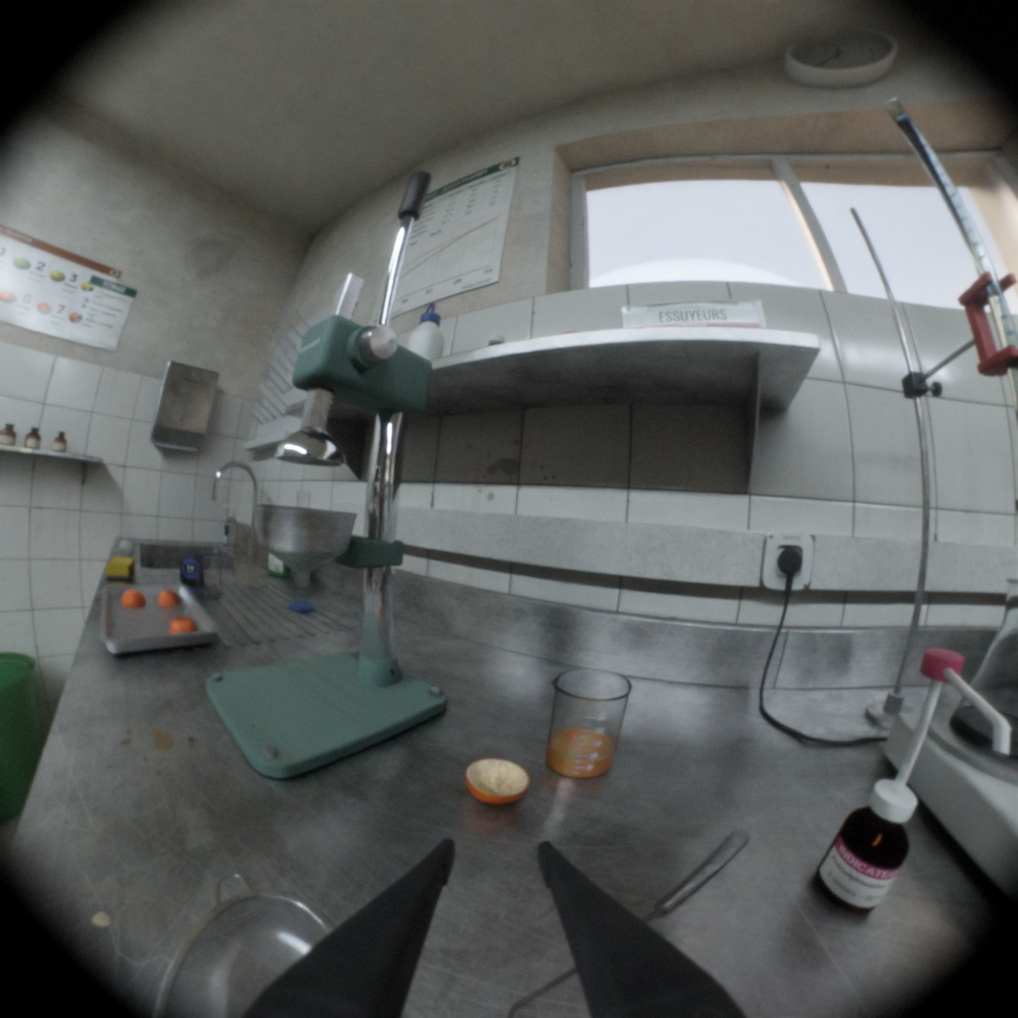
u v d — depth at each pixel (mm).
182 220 723
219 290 1046
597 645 559
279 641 478
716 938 73
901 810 68
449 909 106
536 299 680
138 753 123
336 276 1145
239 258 1077
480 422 719
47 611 471
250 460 1345
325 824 155
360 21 335
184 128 463
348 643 550
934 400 289
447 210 857
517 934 92
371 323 940
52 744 81
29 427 417
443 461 756
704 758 276
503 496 682
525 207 720
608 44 428
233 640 418
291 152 772
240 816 125
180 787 120
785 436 453
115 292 588
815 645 386
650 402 556
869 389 366
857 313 363
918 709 212
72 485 580
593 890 52
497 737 340
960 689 58
